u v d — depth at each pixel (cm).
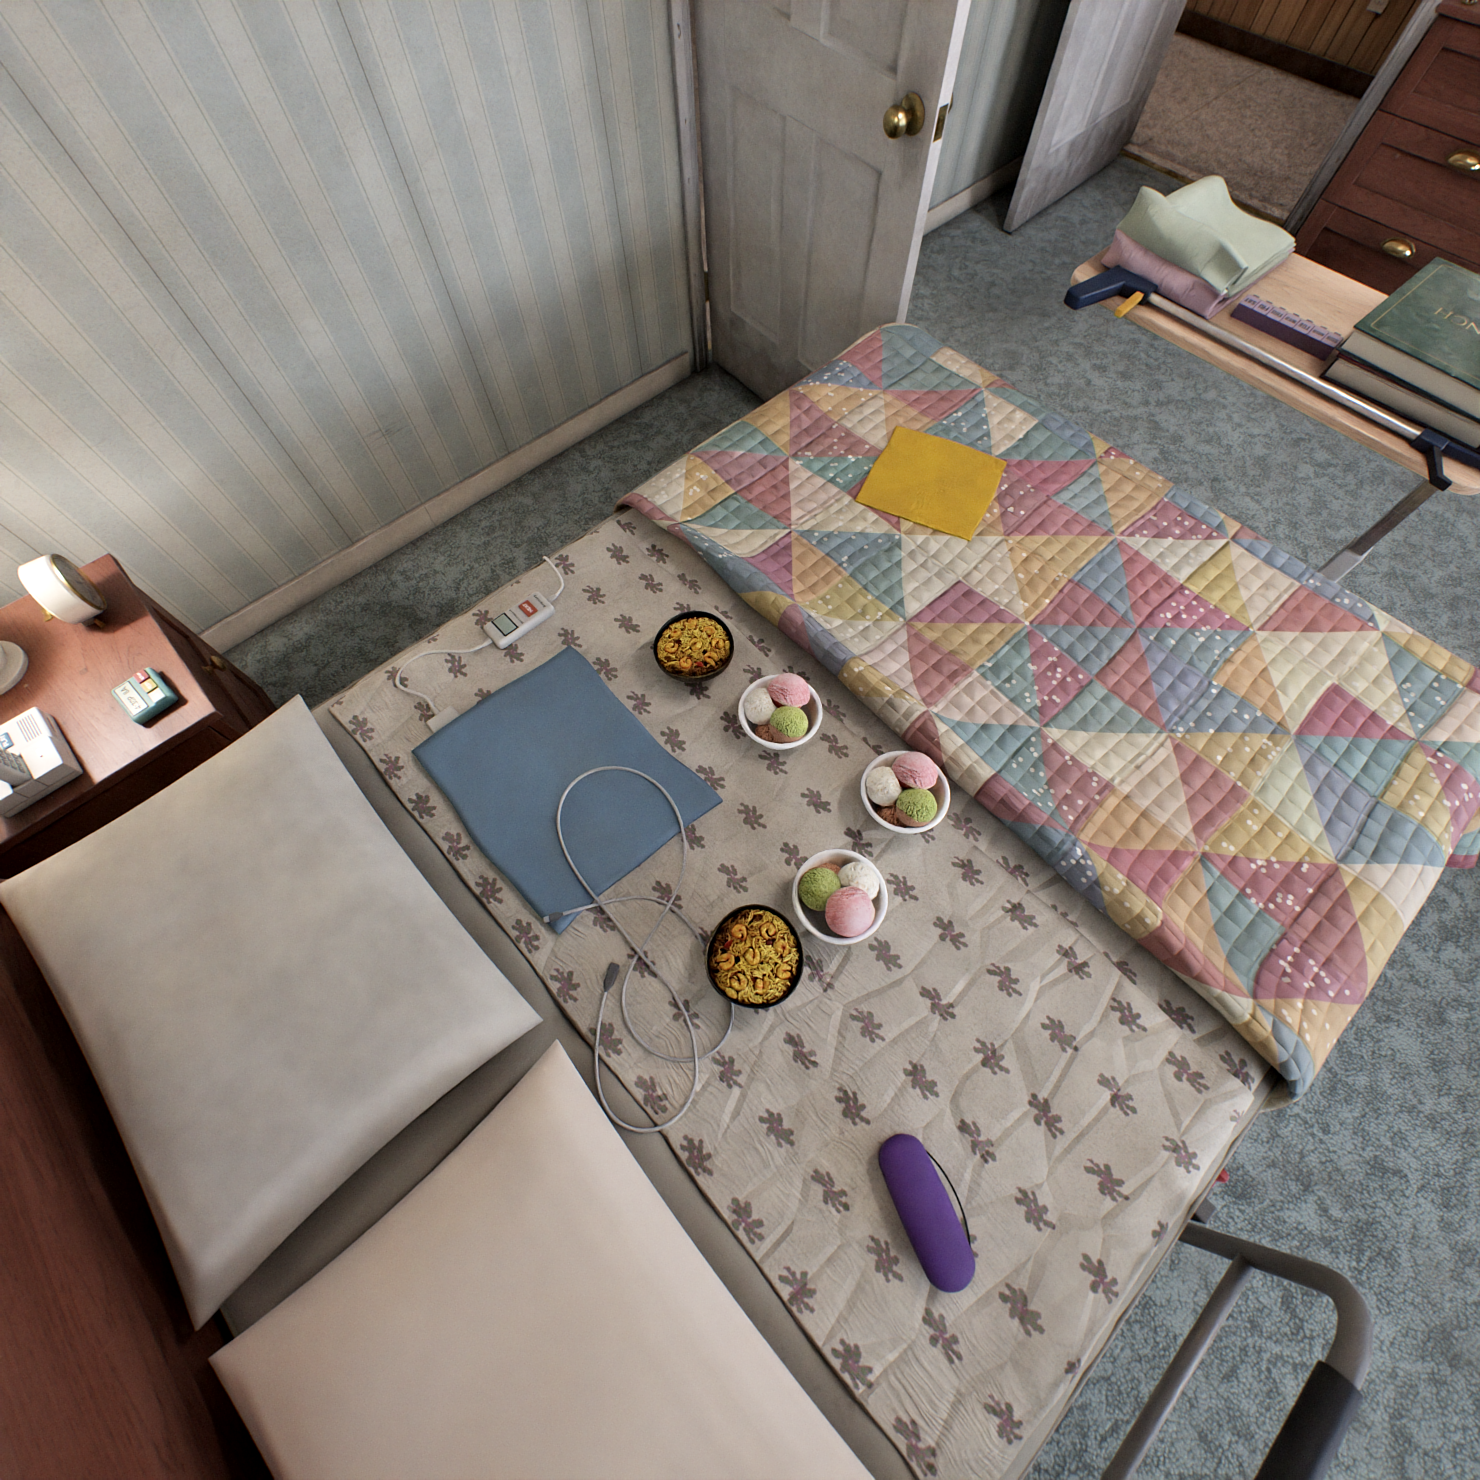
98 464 144.1
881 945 97.1
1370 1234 132.6
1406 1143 139.3
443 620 194.9
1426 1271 130.1
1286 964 93.9
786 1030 92.1
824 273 181.4
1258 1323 126.6
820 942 97.2
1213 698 113.3
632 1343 68.3
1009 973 95.5
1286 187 296.7
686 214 198.7
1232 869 100.6
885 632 118.6
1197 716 111.8
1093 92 259.7
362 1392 66.8
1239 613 120.9
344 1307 70.6
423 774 108.4
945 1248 78.6
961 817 105.8
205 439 154.3
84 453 141.3
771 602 115.8
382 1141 81.1
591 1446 64.6
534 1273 70.9
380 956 84.8
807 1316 78.9
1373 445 118.5
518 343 190.6
